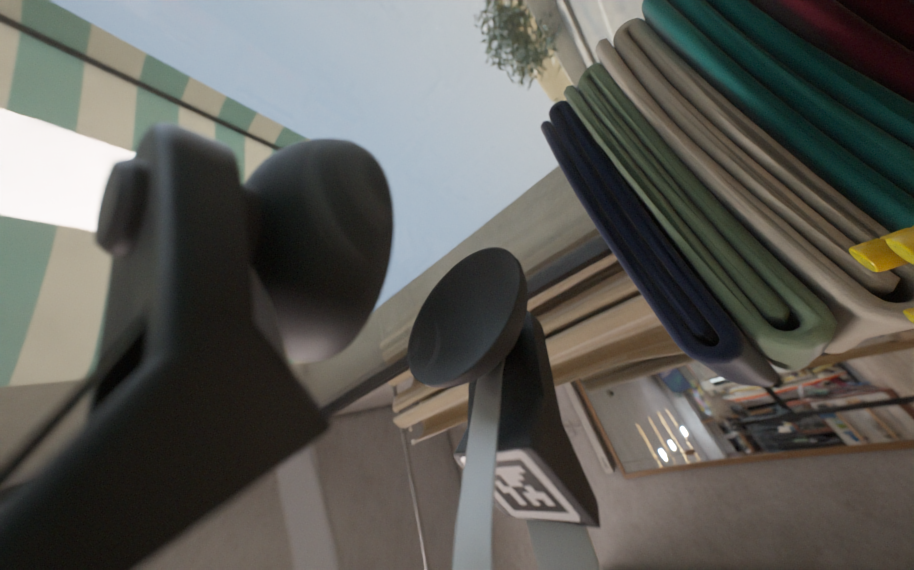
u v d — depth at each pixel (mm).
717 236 185
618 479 1925
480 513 57
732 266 178
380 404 2286
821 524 1514
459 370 82
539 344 83
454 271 102
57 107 1717
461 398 1226
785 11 185
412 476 1399
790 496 1562
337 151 52
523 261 1077
